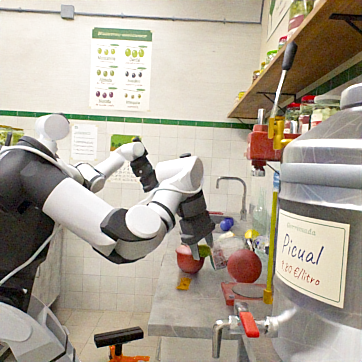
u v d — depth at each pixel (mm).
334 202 457
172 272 1196
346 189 446
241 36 2823
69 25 2818
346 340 447
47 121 884
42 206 695
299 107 1263
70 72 2839
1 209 673
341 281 450
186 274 1183
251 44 2827
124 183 2888
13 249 839
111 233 679
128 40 2820
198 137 2867
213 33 2822
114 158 1485
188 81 2843
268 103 2102
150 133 2865
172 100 2852
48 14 2813
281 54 1203
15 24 2818
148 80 2837
